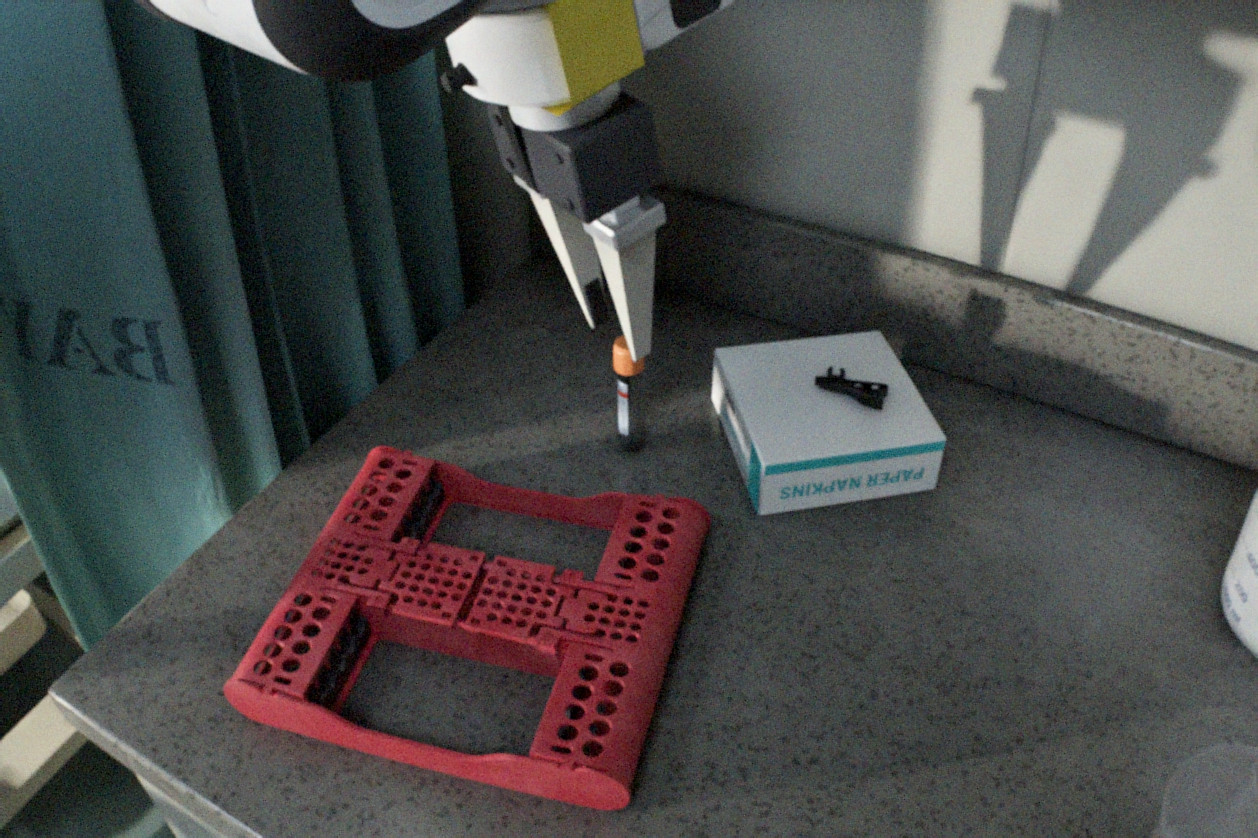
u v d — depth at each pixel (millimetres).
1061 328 654
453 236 820
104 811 1355
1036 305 654
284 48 339
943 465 648
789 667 532
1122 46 549
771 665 534
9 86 494
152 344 577
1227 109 537
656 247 778
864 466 607
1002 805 464
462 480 616
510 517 618
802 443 604
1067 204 622
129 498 651
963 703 511
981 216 656
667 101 721
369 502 621
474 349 745
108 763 1418
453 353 742
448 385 714
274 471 678
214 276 590
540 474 646
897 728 501
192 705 511
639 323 567
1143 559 582
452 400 701
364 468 608
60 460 659
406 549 555
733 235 740
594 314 606
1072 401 679
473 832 461
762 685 524
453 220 812
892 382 647
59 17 460
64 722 1218
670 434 673
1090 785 469
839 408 628
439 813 468
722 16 664
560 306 785
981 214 655
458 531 609
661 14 450
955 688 518
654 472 646
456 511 622
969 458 653
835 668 531
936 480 627
